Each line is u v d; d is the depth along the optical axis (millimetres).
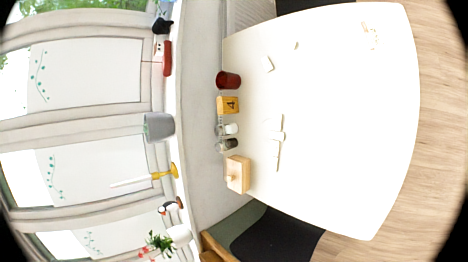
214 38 625
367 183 210
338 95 259
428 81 253
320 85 288
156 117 444
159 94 574
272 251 514
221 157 762
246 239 601
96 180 419
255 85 430
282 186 391
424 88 290
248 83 449
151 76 552
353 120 239
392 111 167
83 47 320
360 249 557
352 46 212
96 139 413
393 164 164
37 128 187
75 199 324
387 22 128
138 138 568
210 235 681
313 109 309
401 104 148
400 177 145
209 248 653
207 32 591
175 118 489
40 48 151
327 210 283
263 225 677
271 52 372
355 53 211
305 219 331
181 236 549
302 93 325
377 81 186
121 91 488
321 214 295
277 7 600
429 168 250
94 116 401
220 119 665
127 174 533
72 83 319
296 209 355
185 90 566
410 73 119
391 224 412
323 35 256
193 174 643
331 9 220
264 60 385
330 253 771
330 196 280
